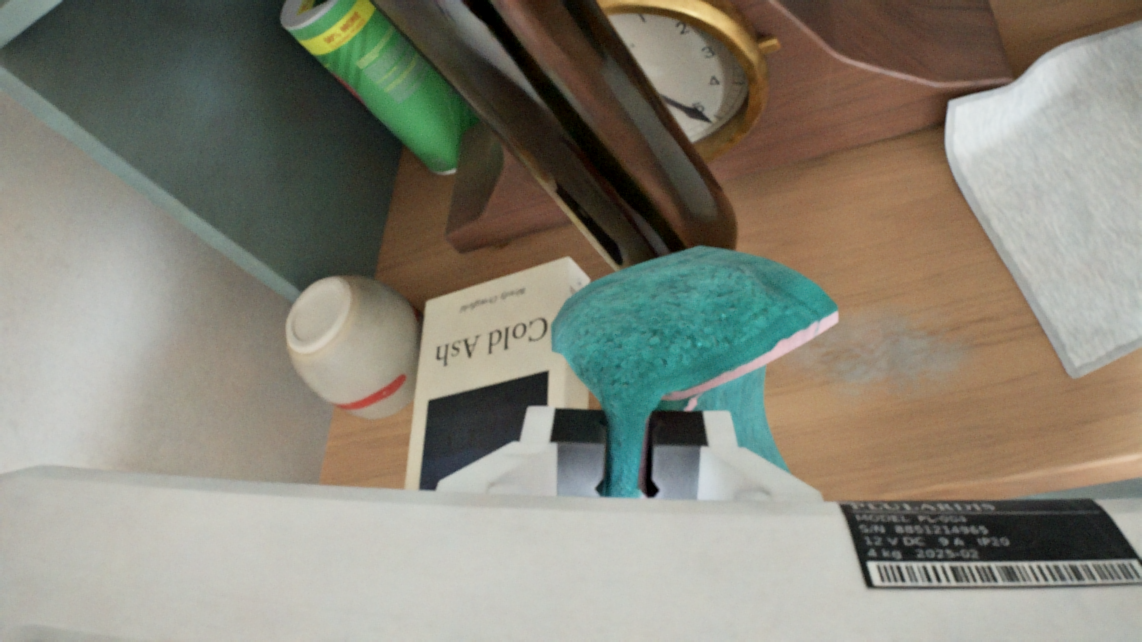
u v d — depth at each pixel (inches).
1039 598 3.97
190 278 29.78
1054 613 3.86
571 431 6.44
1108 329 16.30
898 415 17.89
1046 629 3.76
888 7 19.88
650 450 6.99
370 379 23.78
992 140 19.50
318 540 4.53
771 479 5.69
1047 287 17.36
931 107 19.48
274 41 26.30
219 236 23.30
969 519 4.60
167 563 4.31
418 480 22.03
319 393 24.37
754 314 7.04
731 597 4.11
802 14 18.10
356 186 28.48
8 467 22.73
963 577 4.14
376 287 24.27
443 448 22.11
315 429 33.60
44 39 19.23
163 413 27.77
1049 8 20.39
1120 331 16.15
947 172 19.87
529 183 23.07
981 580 4.11
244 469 30.22
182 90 22.82
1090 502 4.73
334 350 23.23
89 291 26.18
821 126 20.40
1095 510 4.61
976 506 4.75
